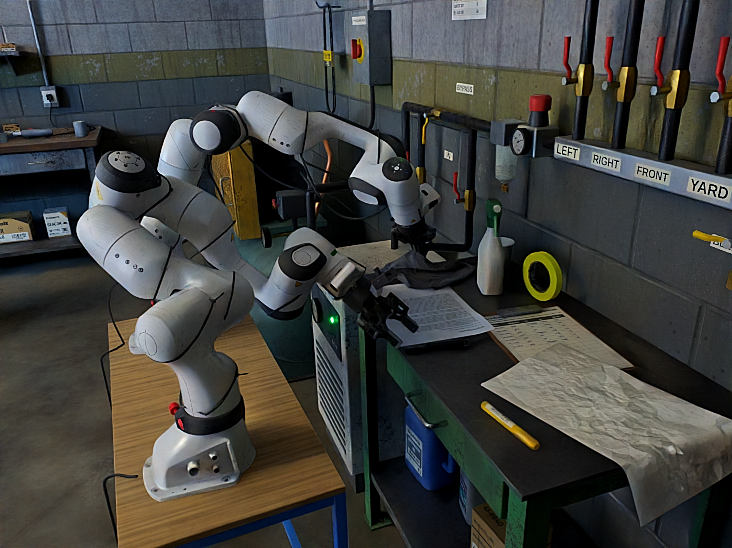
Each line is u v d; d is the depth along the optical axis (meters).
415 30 2.171
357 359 1.881
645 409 1.085
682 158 1.159
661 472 0.971
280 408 1.400
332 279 1.279
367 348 1.764
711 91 1.078
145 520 1.091
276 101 1.435
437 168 2.175
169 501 1.133
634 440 1.005
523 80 1.604
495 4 1.671
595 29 1.234
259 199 2.762
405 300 1.549
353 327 1.834
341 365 1.927
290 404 1.414
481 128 1.677
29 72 4.217
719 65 0.916
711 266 1.137
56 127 4.308
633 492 0.960
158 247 1.118
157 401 1.443
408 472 1.880
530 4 1.525
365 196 1.454
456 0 1.855
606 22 1.290
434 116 1.934
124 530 1.071
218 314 1.084
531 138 1.432
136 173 1.164
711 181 0.996
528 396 1.134
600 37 1.314
